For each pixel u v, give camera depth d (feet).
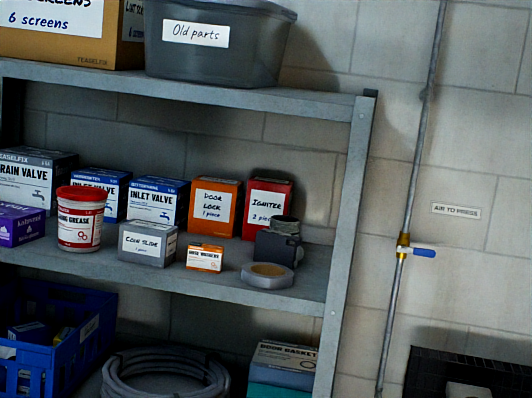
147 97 6.136
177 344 6.557
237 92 4.448
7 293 6.334
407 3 5.612
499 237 5.851
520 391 5.421
